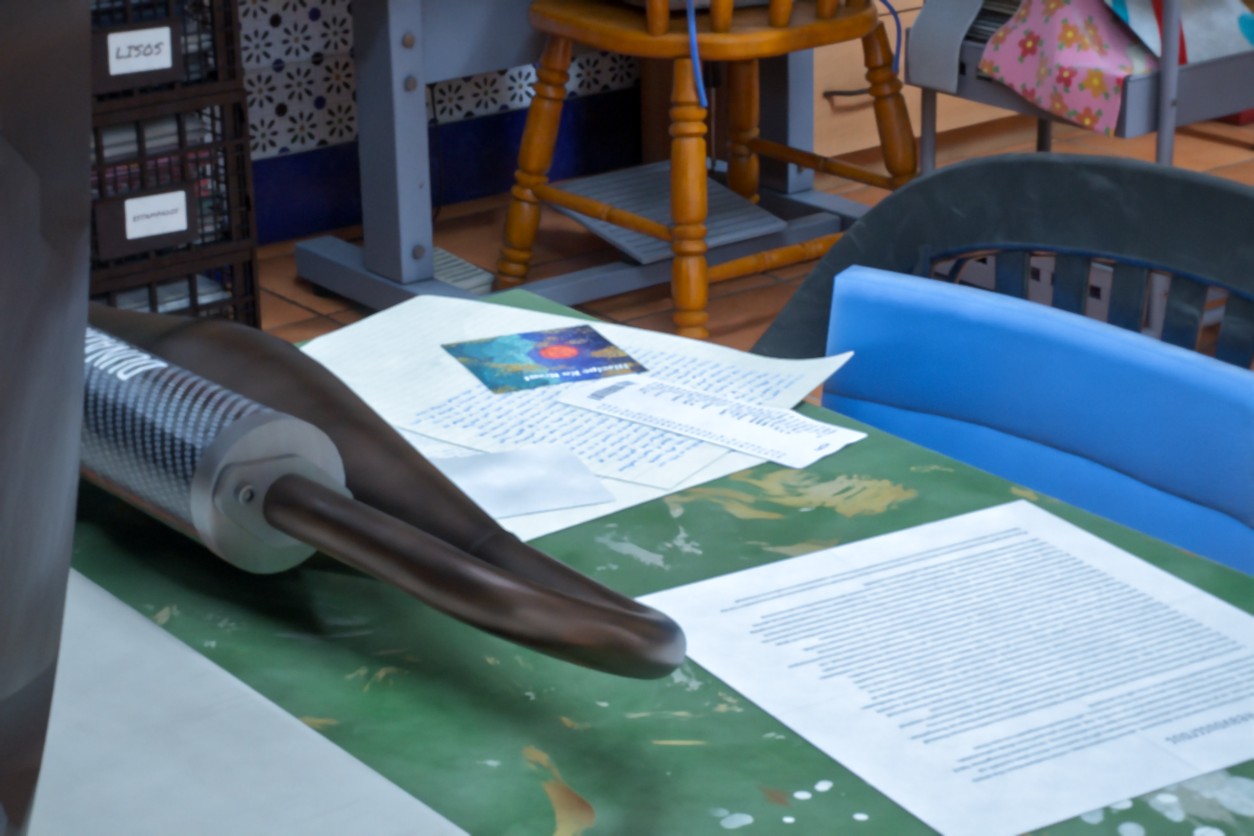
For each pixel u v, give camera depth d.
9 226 0.157
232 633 1.177
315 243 3.958
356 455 1.148
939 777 1.038
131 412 1.077
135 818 0.897
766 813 1.015
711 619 1.179
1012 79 3.462
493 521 1.109
